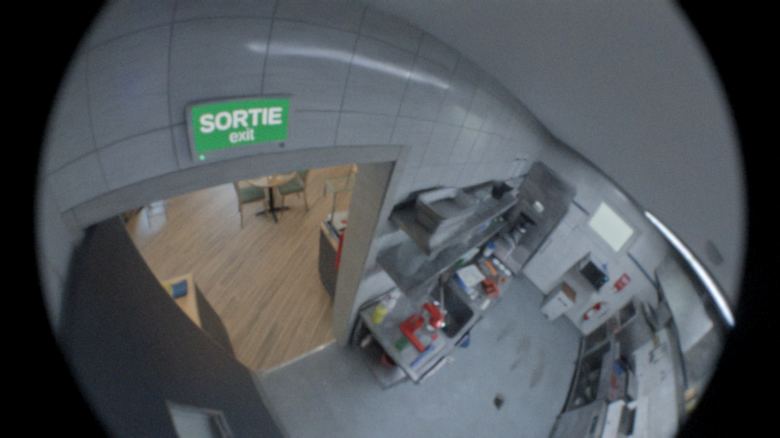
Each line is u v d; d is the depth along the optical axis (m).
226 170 0.380
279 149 0.452
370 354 1.812
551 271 3.112
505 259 2.400
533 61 0.325
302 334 1.932
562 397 1.695
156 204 2.298
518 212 2.580
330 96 0.449
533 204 2.615
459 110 0.793
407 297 1.690
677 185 0.203
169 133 0.243
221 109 0.276
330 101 0.458
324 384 1.593
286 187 3.041
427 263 1.181
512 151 1.566
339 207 3.775
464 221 1.059
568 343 2.504
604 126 0.402
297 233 3.014
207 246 2.256
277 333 1.838
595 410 0.940
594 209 2.420
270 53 0.296
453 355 2.167
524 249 2.287
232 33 0.219
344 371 1.759
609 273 2.226
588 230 2.548
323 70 0.393
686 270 0.944
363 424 1.366
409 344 1.367
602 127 0.427
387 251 1.164
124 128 0.154
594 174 2.255
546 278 3.203
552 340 2.533
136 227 1.797
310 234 3.080
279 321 1.949
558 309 2.734
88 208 0.122
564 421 1.219
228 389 0.638
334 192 1.653
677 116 0.074
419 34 0.457
